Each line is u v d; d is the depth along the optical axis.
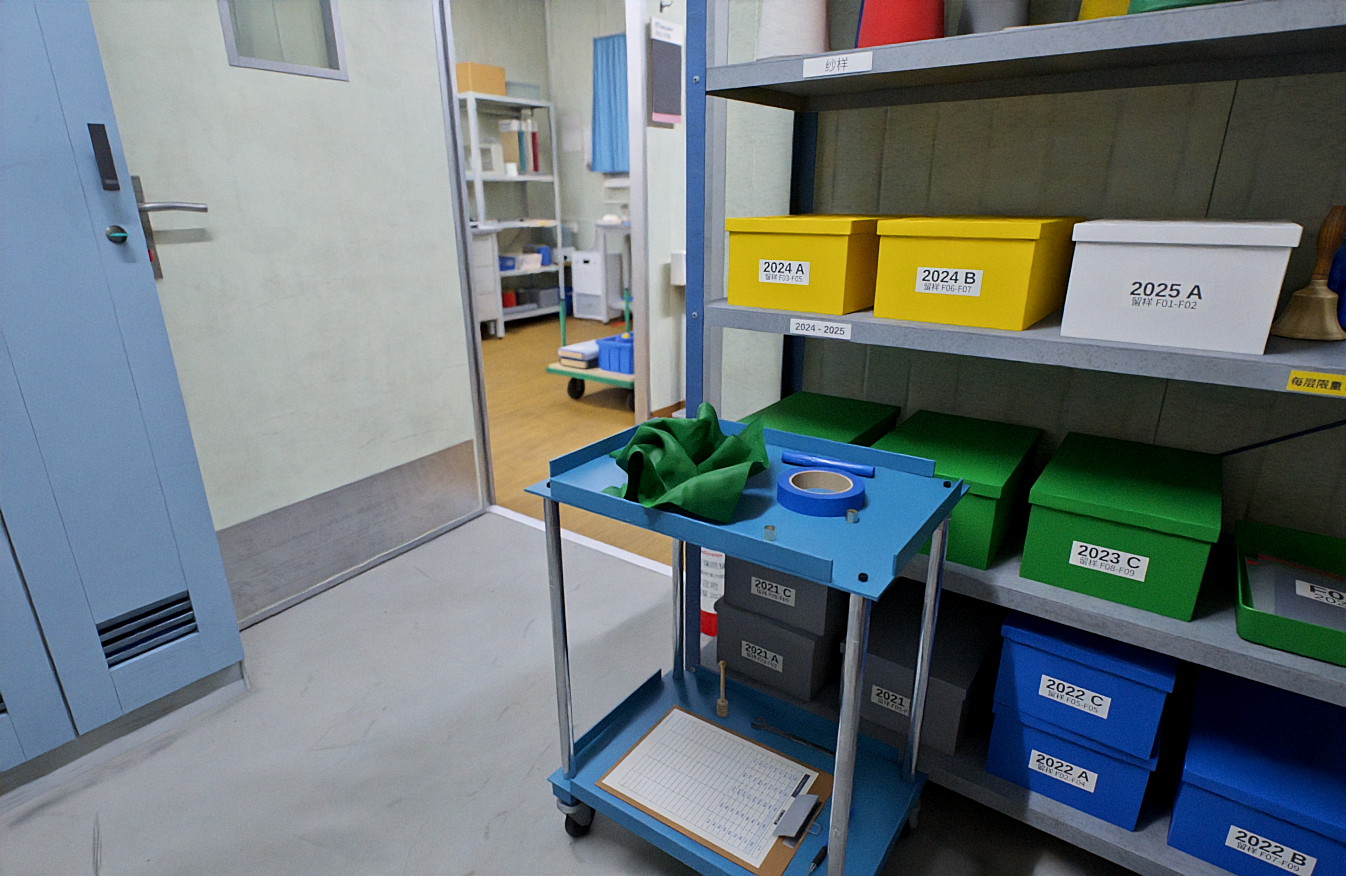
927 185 1.349
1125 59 1.036
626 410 3.623
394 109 1.899
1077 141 1.193
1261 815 0.968
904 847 1.195
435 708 1.526
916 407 1.478
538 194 6.263
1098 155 1.181
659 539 2.266
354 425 1.964
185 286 1.555
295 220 1.731
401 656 1.699
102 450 1.267
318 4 1.848
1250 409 1.155
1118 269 0.890
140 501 1.330
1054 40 0.836
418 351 2.100
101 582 1.305
